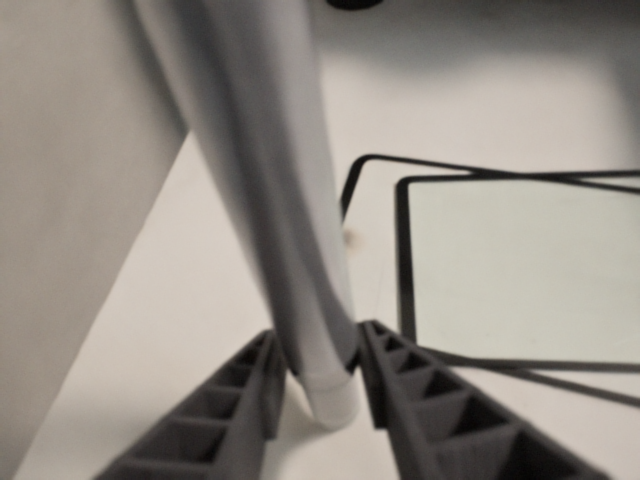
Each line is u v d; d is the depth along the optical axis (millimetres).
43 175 190
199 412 66
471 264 142
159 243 160
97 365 136
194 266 153
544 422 115
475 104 183
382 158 171
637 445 110
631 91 178
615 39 196
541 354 124
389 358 74
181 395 128
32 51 179
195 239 160
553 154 164
